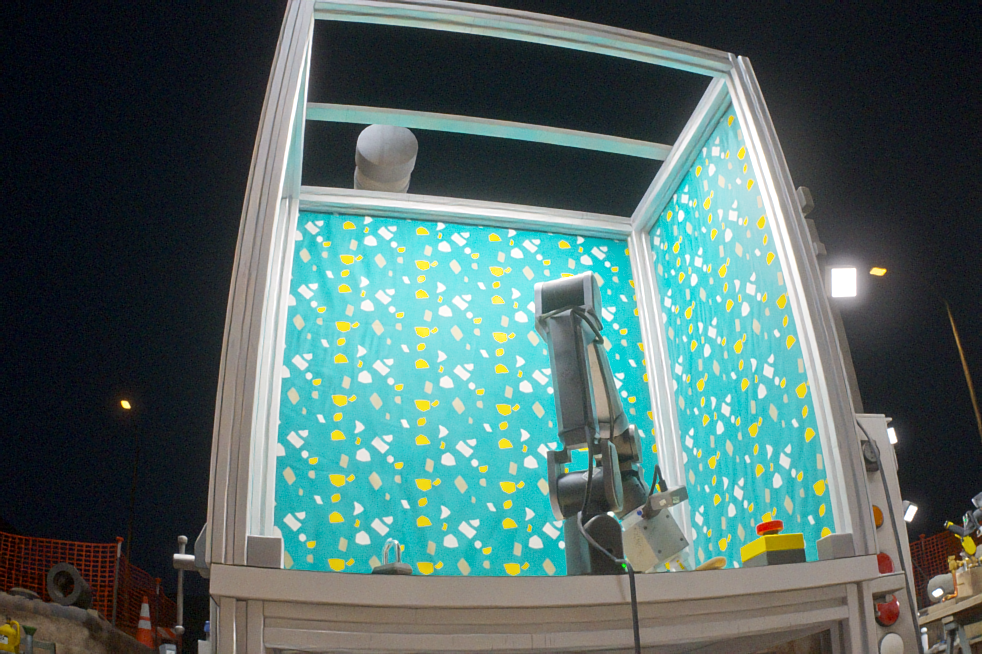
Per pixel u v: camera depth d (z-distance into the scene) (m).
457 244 1.790
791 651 2.015
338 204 1.729
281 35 1.167
